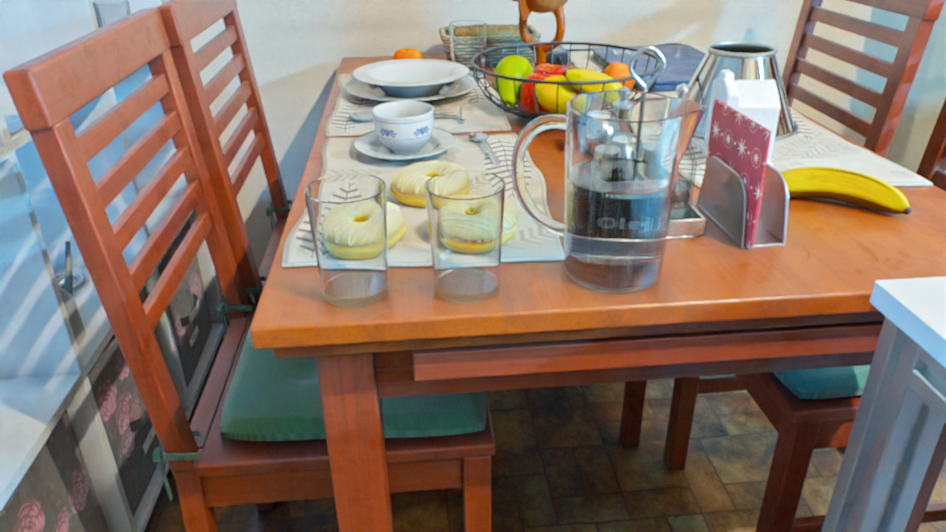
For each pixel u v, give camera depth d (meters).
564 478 1.471
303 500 1.427
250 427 0.906
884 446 0.616
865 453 0.655
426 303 0.655
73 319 1.161
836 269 0.703
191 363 1.714
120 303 0.775
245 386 0.968
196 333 1.756
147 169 1.720
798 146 1.029
